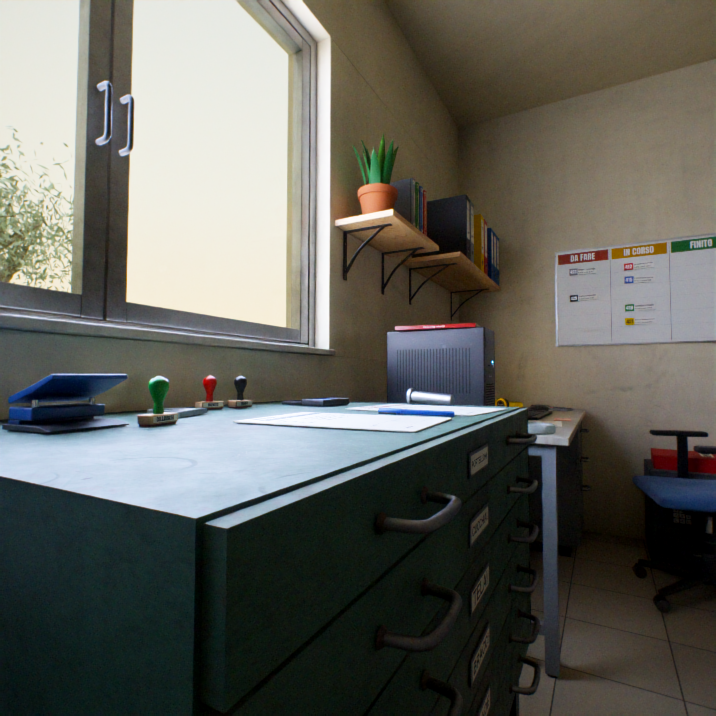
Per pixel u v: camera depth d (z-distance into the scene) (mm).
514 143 2999
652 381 2577
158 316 1080
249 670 228
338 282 1701
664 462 2275
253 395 1276
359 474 339
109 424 636
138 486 288
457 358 1600
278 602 251
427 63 2536
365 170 1914
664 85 2603
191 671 220
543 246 2887
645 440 2582
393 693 385
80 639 268
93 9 953
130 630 245
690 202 2522
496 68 2576
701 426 2460
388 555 377
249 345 1222
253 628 231
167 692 228
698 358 2478
